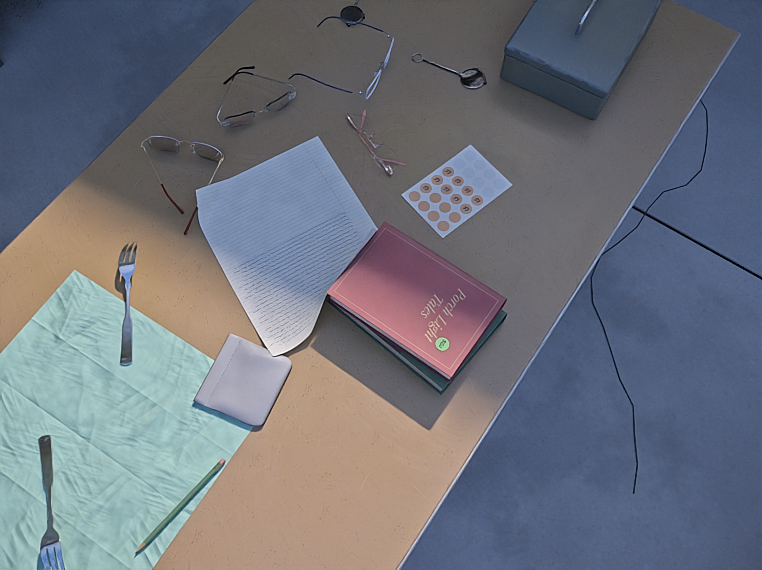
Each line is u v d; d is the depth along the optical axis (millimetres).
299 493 986
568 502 1694
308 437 1016
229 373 1044
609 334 1858
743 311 1882
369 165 1193
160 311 1092
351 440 1014
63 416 1028
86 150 2084
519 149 1205
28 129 2114
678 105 1239
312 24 1312
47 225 1151
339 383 1047
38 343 1071
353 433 1018
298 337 1067
